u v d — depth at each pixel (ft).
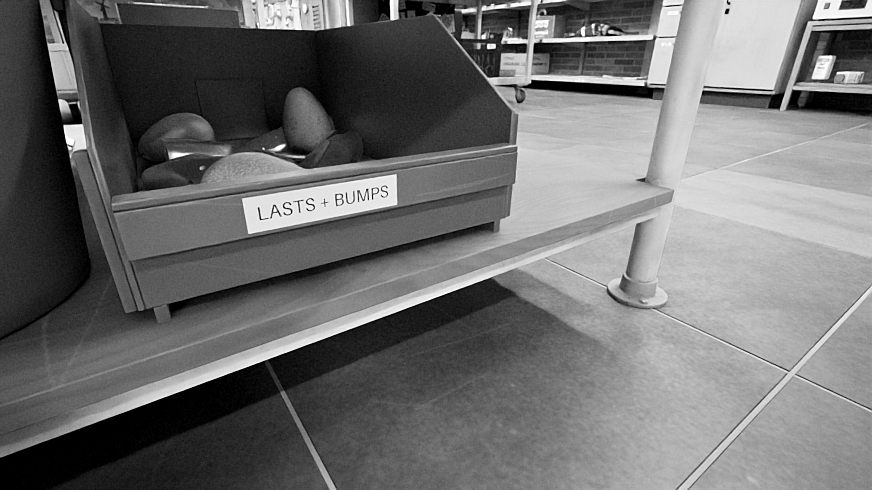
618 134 6.551
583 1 14.051
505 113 1.259
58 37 7.034
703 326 1.904
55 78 6.402
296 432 1.366
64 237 0.966
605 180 1.942
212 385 1.559
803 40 8.869
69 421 0.805
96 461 1.267
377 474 1.229
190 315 0.930
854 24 8.432
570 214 1.525
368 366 1.655
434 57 1.495
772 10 9.117
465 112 1.416
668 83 1.759
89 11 7.162
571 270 2.405
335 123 2.420
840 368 1.650
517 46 17.281
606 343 1.790
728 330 1.876
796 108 9.845
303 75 2.425
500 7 15.468
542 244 1.397
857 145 5.775
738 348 1.768
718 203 3.492
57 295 0.950
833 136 6.419
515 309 2.029
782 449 1.309
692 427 1.386
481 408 1.460
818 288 2.216
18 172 0.827
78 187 1.826
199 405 1.470
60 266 0.954
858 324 1.920
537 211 1.554
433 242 1.295
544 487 1.193
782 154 5.239
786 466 1.255
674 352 1.737
